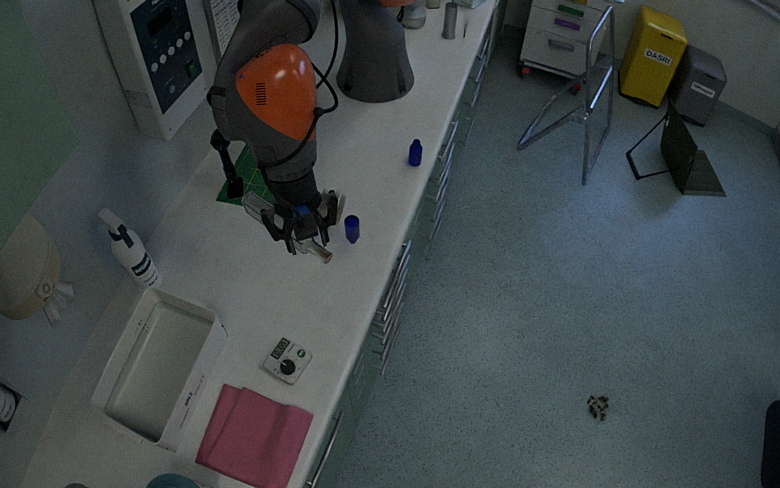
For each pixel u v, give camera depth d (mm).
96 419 845
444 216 2283
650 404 1741
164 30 812
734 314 1974
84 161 824
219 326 919
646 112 2826
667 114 2412
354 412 1439
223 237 1128
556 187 2408
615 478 1567
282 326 1003
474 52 1591
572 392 1791
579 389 1798
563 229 2256
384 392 1797
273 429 857
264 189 1211
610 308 2011
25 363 745
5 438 680
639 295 2048
